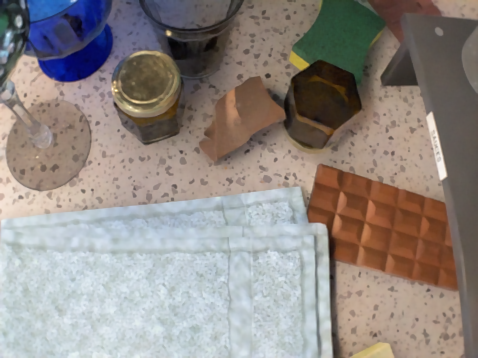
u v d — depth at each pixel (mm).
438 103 316
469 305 271
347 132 401
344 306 354
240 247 349
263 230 357
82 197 372
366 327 349
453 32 339
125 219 361
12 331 313
